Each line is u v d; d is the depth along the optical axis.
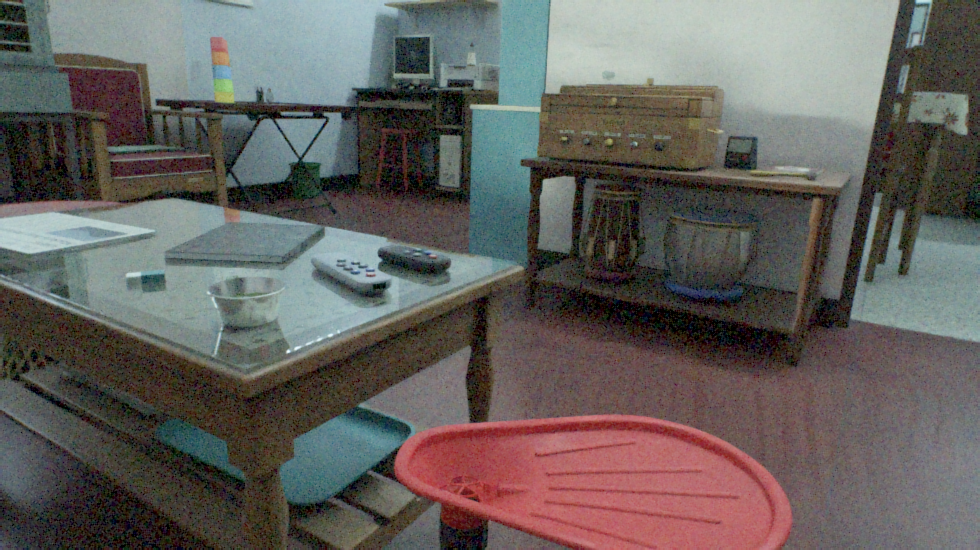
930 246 3.379
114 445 0.954
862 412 1.468
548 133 1.979
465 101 4.161
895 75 1.835
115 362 0.735
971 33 4.196
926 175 2.624
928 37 4.350
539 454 0.532
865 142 1.883
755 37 1.982
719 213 1.920
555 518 0.447
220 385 0.561
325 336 0.641
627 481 0.498
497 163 2.601
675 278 1.980
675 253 1.913
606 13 2.218
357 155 4.825
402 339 0.778
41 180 2.933
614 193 2.006
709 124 1.821
